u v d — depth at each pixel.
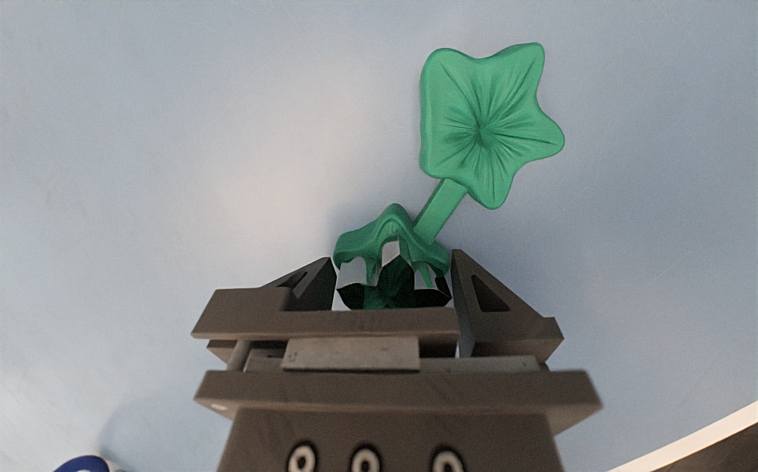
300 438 0.056
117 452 0.277
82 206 0.160
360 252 0.123
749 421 0.156
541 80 0.106
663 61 0.097
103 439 0.271
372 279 0.106
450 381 0.057
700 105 0.100
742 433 1.222
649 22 0.094
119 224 0.161
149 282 0.174
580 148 0.113
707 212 0.114
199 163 0.139
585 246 0.127
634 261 0.126
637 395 0.155
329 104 0.120
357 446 0.053
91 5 0.118
